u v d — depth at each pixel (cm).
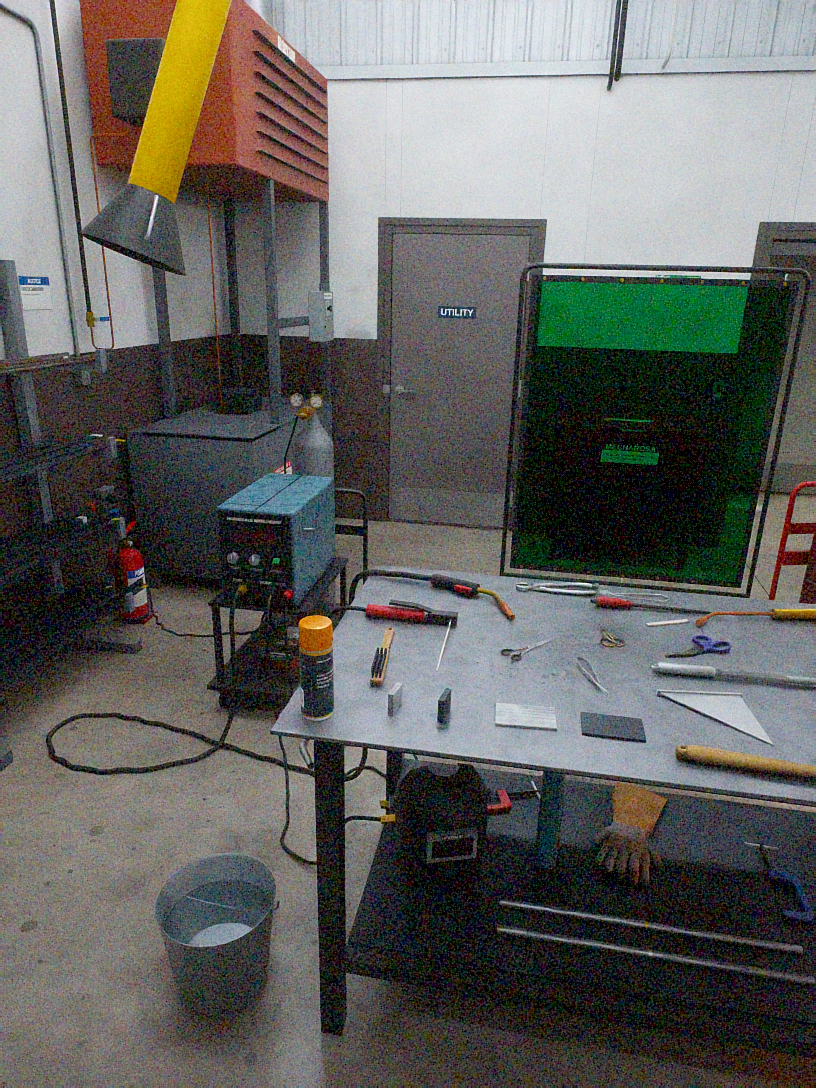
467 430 514.5
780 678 157.9
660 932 171.4
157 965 187.4
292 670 302.9
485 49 436.4
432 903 177.7
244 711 299.8
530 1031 173.3
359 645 170.7
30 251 313.9
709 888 184.5
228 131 329.0
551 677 158.9
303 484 299.8
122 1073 161.7
